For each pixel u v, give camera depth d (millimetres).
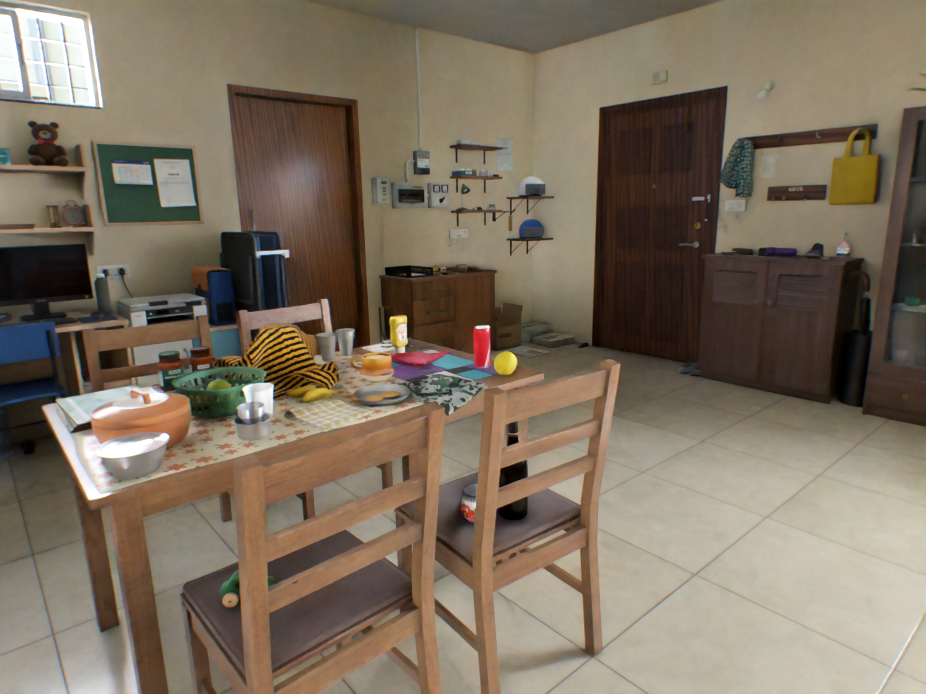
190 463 1325
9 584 2131
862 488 2742
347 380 1961
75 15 3378
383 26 4588
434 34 4904
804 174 4066
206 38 3786
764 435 3394
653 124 4855
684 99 4608
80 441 1466
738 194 4312
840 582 2063
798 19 3948
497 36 5080
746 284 4139
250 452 1381
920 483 2782
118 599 2037
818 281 3796
